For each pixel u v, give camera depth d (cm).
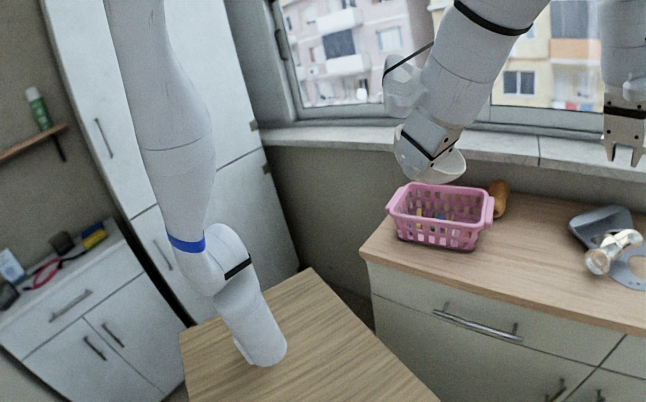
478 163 71.7
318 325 59.4
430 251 56.1
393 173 94.1
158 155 25.5
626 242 33.2
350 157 103.4
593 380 33.7
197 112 26.0
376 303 70.2
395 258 57.0
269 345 49.5
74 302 68.3
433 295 54.7
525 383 47.0
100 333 78.1
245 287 44.9
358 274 137.7
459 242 52.3
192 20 82.4
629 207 44.9
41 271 74.2
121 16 17.3
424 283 54.9
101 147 68.9
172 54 21.2
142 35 18.5
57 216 89.0
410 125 29.8
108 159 71.2
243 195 114.9
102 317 78.9
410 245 59.5
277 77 116.3
